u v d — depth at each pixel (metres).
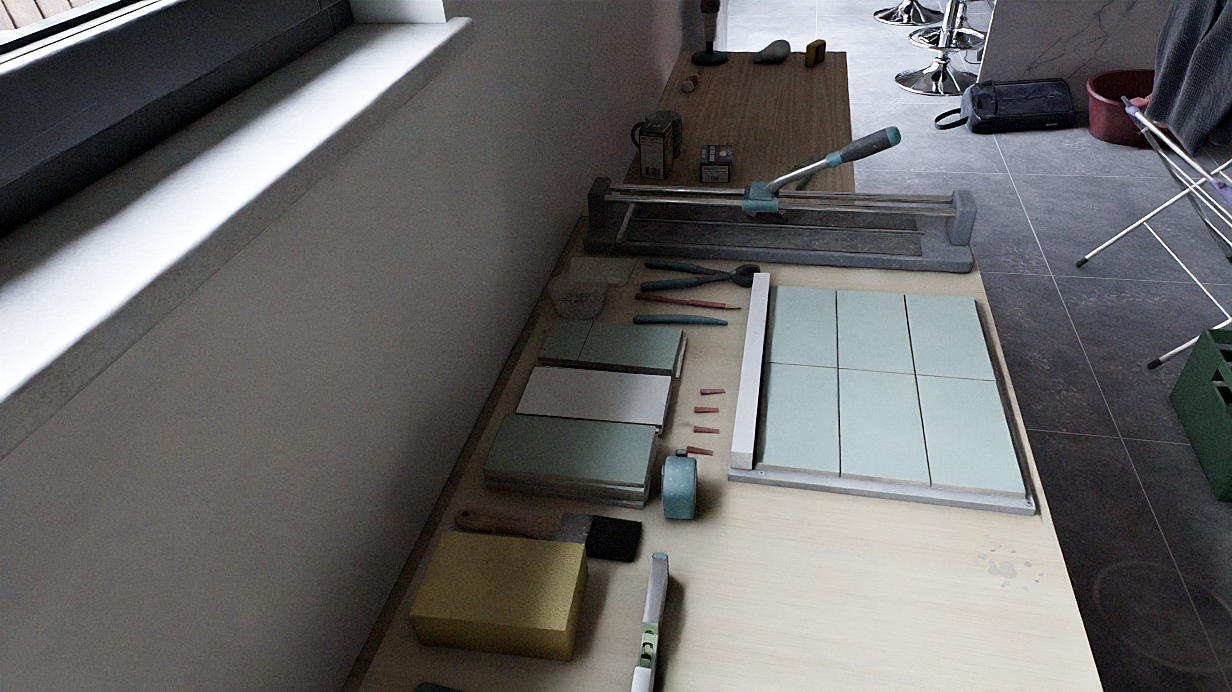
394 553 0.905
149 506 0.538
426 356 0.946
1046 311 2.535
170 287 0.507
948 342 1.126
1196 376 2.051
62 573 0.477
